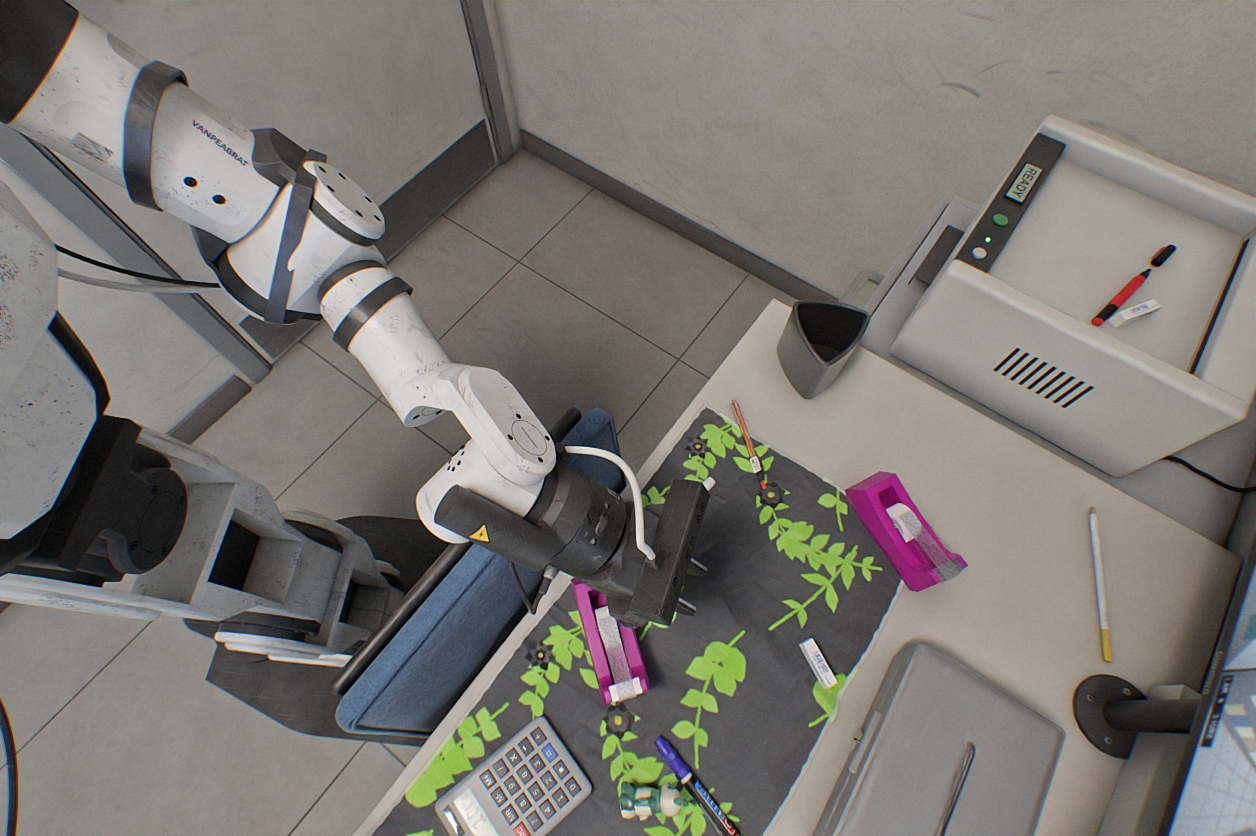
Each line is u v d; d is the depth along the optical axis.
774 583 0.802
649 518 0.607
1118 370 0.757
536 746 0.713
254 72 1.318
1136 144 1.066
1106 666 0.758
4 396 0.372
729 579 0.805
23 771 1.369
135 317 1.393
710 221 1.873
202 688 1.438
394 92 1.628
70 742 1.393
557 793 0.690
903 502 0.792
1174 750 0.675
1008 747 0.649
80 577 0.565
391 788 0.709
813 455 0.878
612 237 1.996
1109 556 0.815
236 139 0.480
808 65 1.316
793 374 0.904
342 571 0.992
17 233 0.363
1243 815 0.452
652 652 0.768
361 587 1.160
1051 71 1.061
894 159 1.358
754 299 1.889
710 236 1.909
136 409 1.519
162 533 0.619
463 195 2.078
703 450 0.882
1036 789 0.633
